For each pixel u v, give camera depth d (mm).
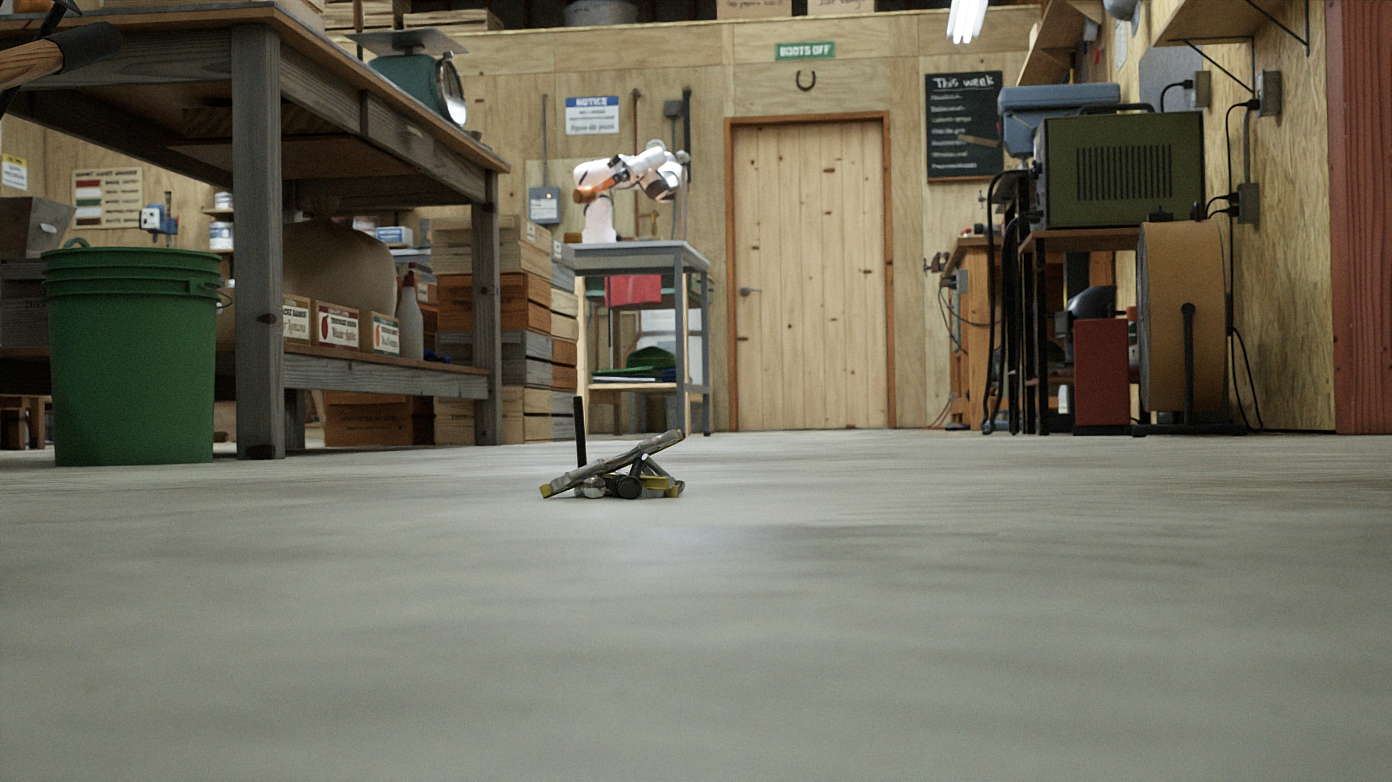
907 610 430
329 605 468
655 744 255
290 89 3187
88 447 2669
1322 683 302
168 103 3731
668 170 6770
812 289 10573
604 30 10680
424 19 10967
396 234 10603
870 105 10453
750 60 10555
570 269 6048
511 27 15531
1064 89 6858
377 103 3677
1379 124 3680
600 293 7858
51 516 1019
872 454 2492
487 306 4747
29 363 3353
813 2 10614
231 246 10823
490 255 4748
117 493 1400
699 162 10586
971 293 7371
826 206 10571
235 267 3005
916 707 284
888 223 10422
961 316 8087
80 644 391
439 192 4795
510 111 10750
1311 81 3959
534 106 10730
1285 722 265
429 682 322
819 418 10553
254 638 396
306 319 3375
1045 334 4795
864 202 10541
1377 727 259
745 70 10558
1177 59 5697
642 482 1140
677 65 10615
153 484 1635
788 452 2790
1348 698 286
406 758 248
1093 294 5490
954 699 292
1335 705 279
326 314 3512
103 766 246
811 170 10588
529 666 341
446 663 348
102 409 2664
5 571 607
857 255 10540
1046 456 2156
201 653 371
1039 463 1824
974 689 302
